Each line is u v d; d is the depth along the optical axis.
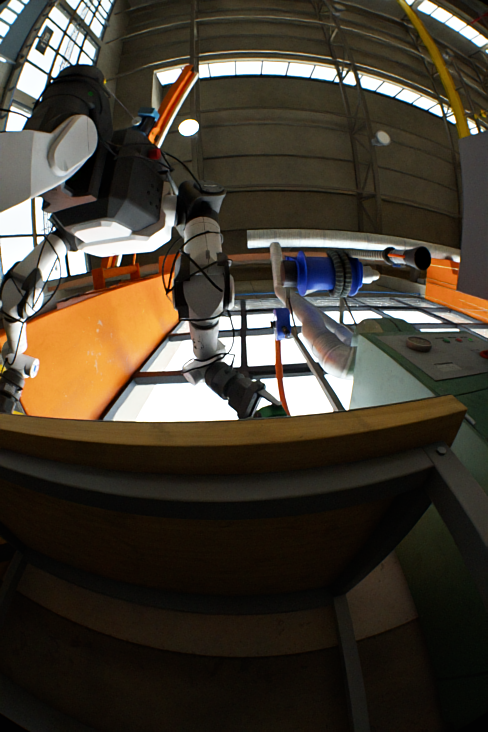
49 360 1.020
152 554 0.338
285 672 0.265
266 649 0.348
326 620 0.413
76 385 1.246
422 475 0.201
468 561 0.105
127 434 0.232
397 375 0.670
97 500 0.210
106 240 0.496
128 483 0.216
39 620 0.278
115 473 0.227
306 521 0.278
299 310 2.330
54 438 0.220
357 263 1.986
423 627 0.258
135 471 0.234
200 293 0.481
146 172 0.424
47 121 0.159
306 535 0.298
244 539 0.297
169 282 0.480
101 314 1.565
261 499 0.200
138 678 0.212
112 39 2.857
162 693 0.177
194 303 0.484
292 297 2.819
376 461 0.221
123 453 0.223
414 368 0.622
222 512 0.208
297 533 0.293
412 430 0.217
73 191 0.296
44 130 0.162
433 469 0.197
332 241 3.917
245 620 0.447
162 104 1.237
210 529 0.284
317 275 2.046
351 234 3.864
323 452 0.222
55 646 0.212
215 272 0.496
